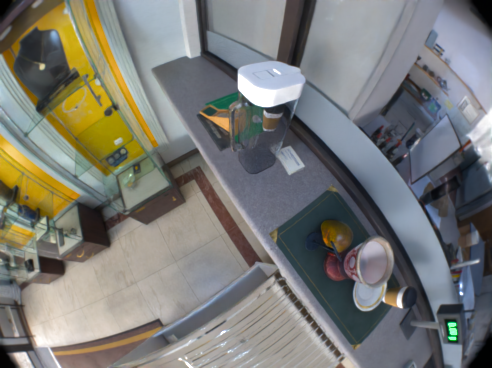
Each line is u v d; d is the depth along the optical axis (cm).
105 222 133.8
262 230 41.7
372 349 24.2
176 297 111.4
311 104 48.2
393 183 34.6
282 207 44.5
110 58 61.1
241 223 141.4
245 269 124.8
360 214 43.9
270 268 70.6
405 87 131.7
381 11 14.9
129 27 49.9
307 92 46.7
